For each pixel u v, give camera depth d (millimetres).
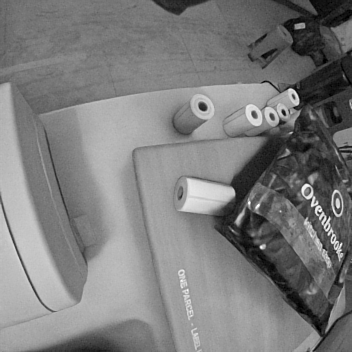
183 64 1221
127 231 250
